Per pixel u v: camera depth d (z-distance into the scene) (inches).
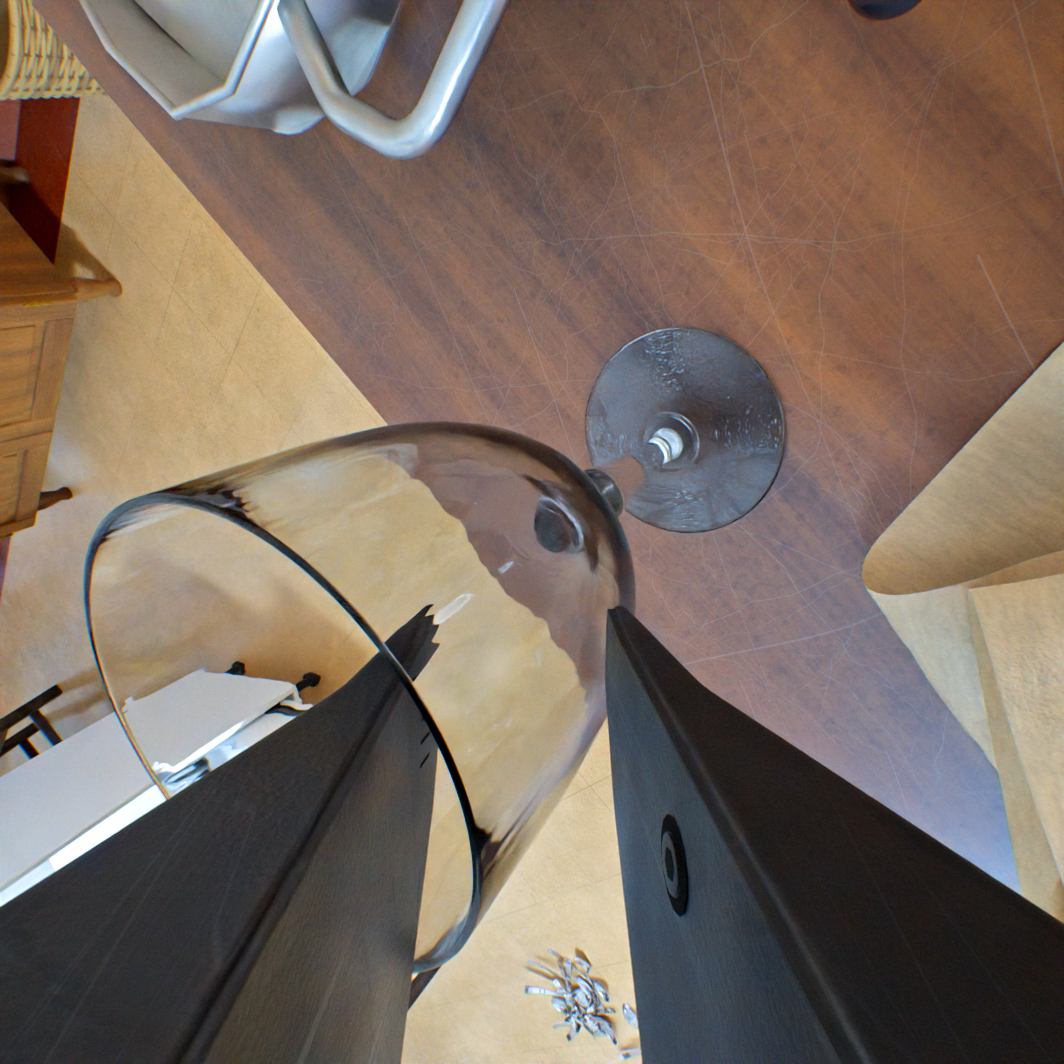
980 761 8.56
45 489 86.15
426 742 3.37
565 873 62.30
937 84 6.36
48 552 92.94
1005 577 7.15
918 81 6.42
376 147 7.12
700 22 7.12
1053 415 6.78
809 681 9.33
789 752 2.35
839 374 7.69
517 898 67.73
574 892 62.67
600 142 8.06
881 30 6.42
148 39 10.24
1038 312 6.61
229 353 58.59
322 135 10.00
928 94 6.42
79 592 92.88
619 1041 67.91
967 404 7.19
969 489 7.42
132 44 9.87
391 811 2.70
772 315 7.81
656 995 2.73
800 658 9.27
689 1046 2.29
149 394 66.92
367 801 2.36
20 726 128.91
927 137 6.54
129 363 66.61
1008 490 7.23
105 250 61.76
